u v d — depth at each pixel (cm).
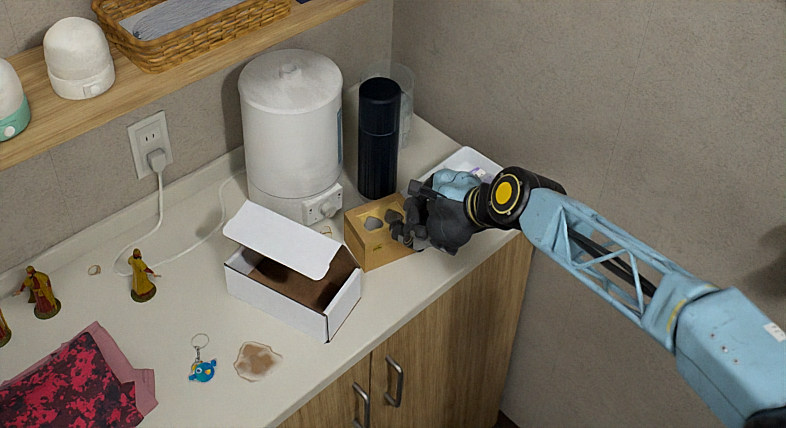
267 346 121.1
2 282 125.1
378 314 126.3
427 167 154.0
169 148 138.3
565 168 145.4
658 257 89.2
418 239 117.3
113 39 110.1
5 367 117.3
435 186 117.4
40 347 120.1
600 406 166.2
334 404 124.7
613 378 159.2
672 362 144.6
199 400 113.8
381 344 126.6
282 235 118.4
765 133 111.9
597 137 136.3
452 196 114.3
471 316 148.5
